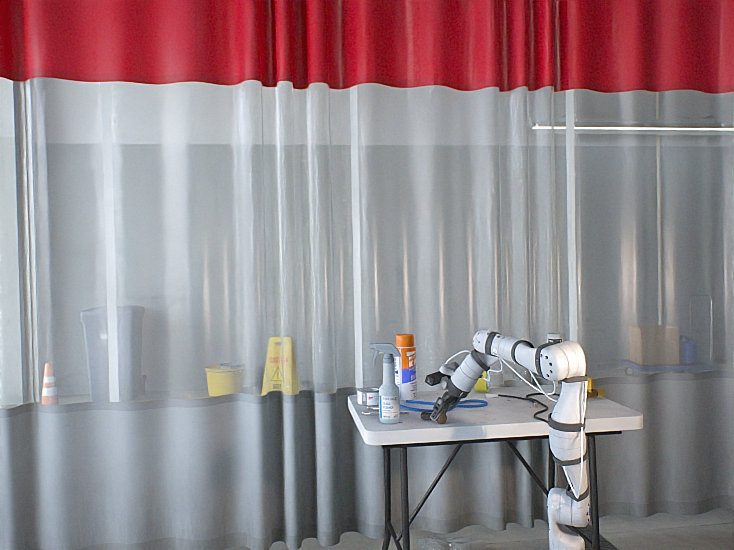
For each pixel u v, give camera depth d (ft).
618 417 6.768
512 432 6.602
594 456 7.089
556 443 5.348
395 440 6.432
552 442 5.392
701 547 8.867
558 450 5.348
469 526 9.717
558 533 5.501
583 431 5.317
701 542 9.020
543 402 7.522
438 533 9.492
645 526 9.588
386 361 6.724
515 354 5.653
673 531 9.395
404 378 7.771
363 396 7.570
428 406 7.439
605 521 9.797
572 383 5.322
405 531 6.761
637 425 6.797
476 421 6.714
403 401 7.727
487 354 6.068
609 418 6.751
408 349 7.766
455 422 6.691
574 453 5.302
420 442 6.470
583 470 5.368
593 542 7.067
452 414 7.036
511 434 6.601
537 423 6.639
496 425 6.577
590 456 7.100
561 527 5.584
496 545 9.058
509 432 6.598
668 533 9.332
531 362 5.400
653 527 9.547
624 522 9.746
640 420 6.811
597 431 6.734
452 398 6.486
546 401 7.571
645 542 9.056
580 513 5.377
